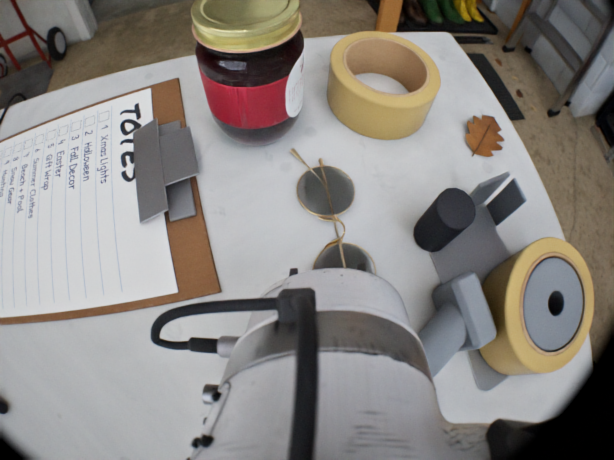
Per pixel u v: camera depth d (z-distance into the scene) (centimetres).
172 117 32.4
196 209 27.3
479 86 33.8
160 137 29.1
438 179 28.0
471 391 18.3
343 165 29.1
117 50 155.6
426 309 22.4
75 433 17.3
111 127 32.1
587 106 116.4
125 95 34.5
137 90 34.7
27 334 21.7
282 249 25.6
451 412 17.7
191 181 28.6
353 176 28.6
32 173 29.8
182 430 18.4
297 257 25.3
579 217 96.8
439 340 17.6
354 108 28.5
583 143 115.3
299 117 32.0
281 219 26.9
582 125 121.1
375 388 6.9
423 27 154.7
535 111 125.3
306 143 30.5
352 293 13.3
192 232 26.3
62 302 23.1
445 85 33.8
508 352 16.1
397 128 28.7
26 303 22.8
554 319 16.0
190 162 27.3
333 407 6.3
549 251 18.6
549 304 18.2
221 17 20.3
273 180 28.7
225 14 20.4
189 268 24.8
